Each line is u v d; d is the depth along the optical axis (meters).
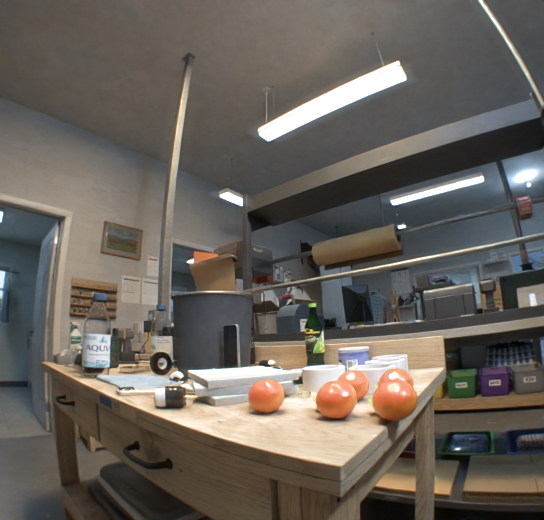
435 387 0.632
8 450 1.495
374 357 0.818
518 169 3.876
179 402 0.487
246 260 1.652
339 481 0.246
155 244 3.276
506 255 5.230
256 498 0.329
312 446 0.305
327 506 0.283
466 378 2.485
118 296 2.799
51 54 1.731
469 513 0.979
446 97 2.582
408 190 4.664
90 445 1.813
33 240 4.076
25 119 2.172
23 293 4.053
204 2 1.620
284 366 1.094
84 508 0.795
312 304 1.002
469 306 1.035
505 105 2.586
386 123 3.040
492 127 0.984
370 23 1.844
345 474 0.250
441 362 0.775
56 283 2.305
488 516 0.916
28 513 0.899
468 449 1.179
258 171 3.965
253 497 0.332
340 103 2.034
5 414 2.253
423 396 0.524
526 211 1.005
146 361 1.466
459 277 5.785
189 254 5.464
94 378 0.771
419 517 0.632
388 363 0.660
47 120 2.362
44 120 2.335
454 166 1.263
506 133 0.991
